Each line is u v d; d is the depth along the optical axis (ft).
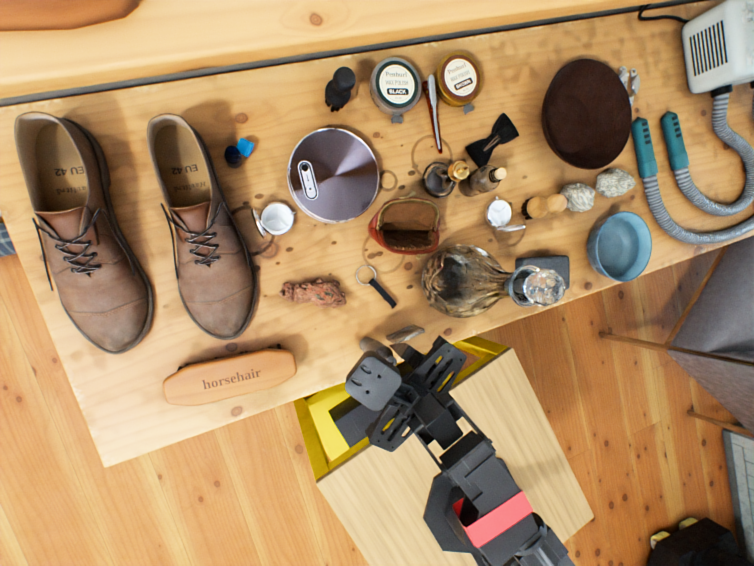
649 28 2.563
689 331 4.619
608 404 5.828
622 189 2.420
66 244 1.566
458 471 1.291
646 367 5.972
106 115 1.795
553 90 2.337
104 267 1.689
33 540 3.970
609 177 2.428
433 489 2.747
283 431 4.562
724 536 5.911
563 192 2.415
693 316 4.688
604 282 2.623
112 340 1.758
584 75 2.352
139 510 4.213
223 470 4.415
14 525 3.916
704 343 4.416
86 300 1.700
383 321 2.227
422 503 2.765
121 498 4.157
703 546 5.778
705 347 4.393
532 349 5.395
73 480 4.024
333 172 2.017
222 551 4.481
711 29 2.423
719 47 2.409
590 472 5.836
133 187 1.846
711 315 4.520
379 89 2.039
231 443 4.416
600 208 2.568
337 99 1.950
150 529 4.257
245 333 2.031
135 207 1.854
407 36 0.883
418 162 2.210
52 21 0.660
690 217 2.782
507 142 2.345
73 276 1.657
